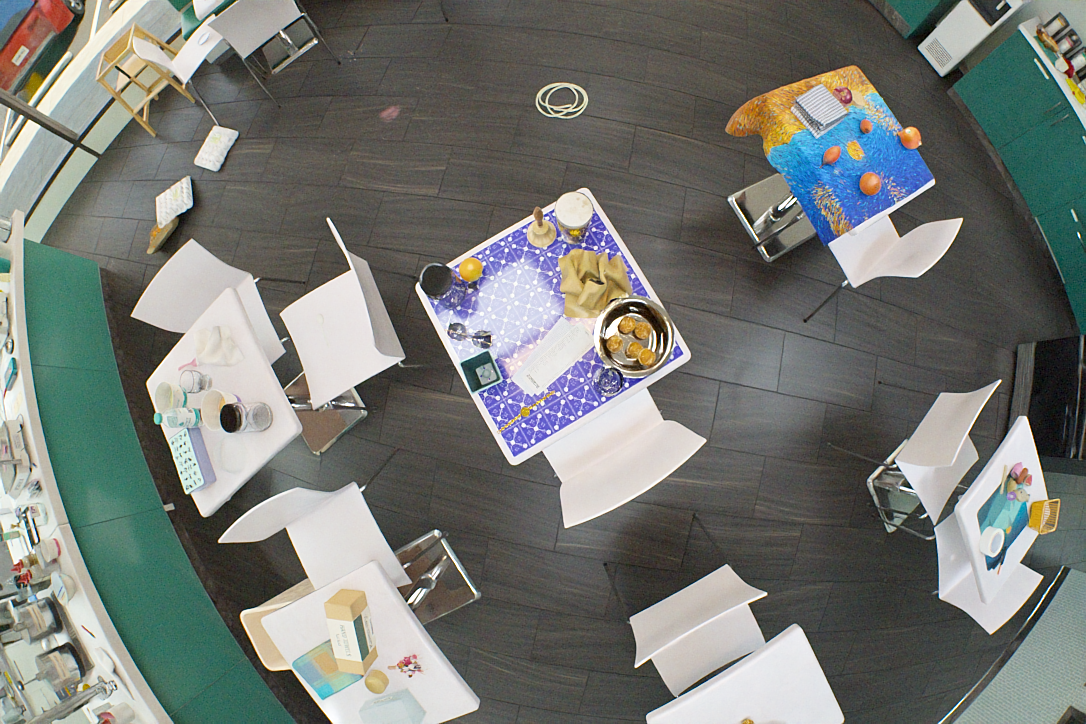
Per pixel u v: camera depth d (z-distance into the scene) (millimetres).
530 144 1984
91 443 1377
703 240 1938
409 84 2027
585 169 1971
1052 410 1485
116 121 1960
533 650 1752
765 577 1785
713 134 1996
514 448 1092
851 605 1761
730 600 1106
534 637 1761
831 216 1227
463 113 2004
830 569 1784
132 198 1988
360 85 2032
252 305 1451
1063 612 1452
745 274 1924
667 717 1013
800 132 1188
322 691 997
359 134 1997
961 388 1872
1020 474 1055
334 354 1429
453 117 2002
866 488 1824
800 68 2056
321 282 1917
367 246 1936
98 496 1286
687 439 1132
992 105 1759
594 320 1124
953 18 1662
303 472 1828
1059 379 1473
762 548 1800
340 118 2010
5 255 1016
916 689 1684
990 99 1747
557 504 1824
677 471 1838
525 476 1835
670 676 1309
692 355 1887
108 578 1115
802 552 1796
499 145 1984
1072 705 882
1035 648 1460
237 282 1449
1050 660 1278
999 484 1074
